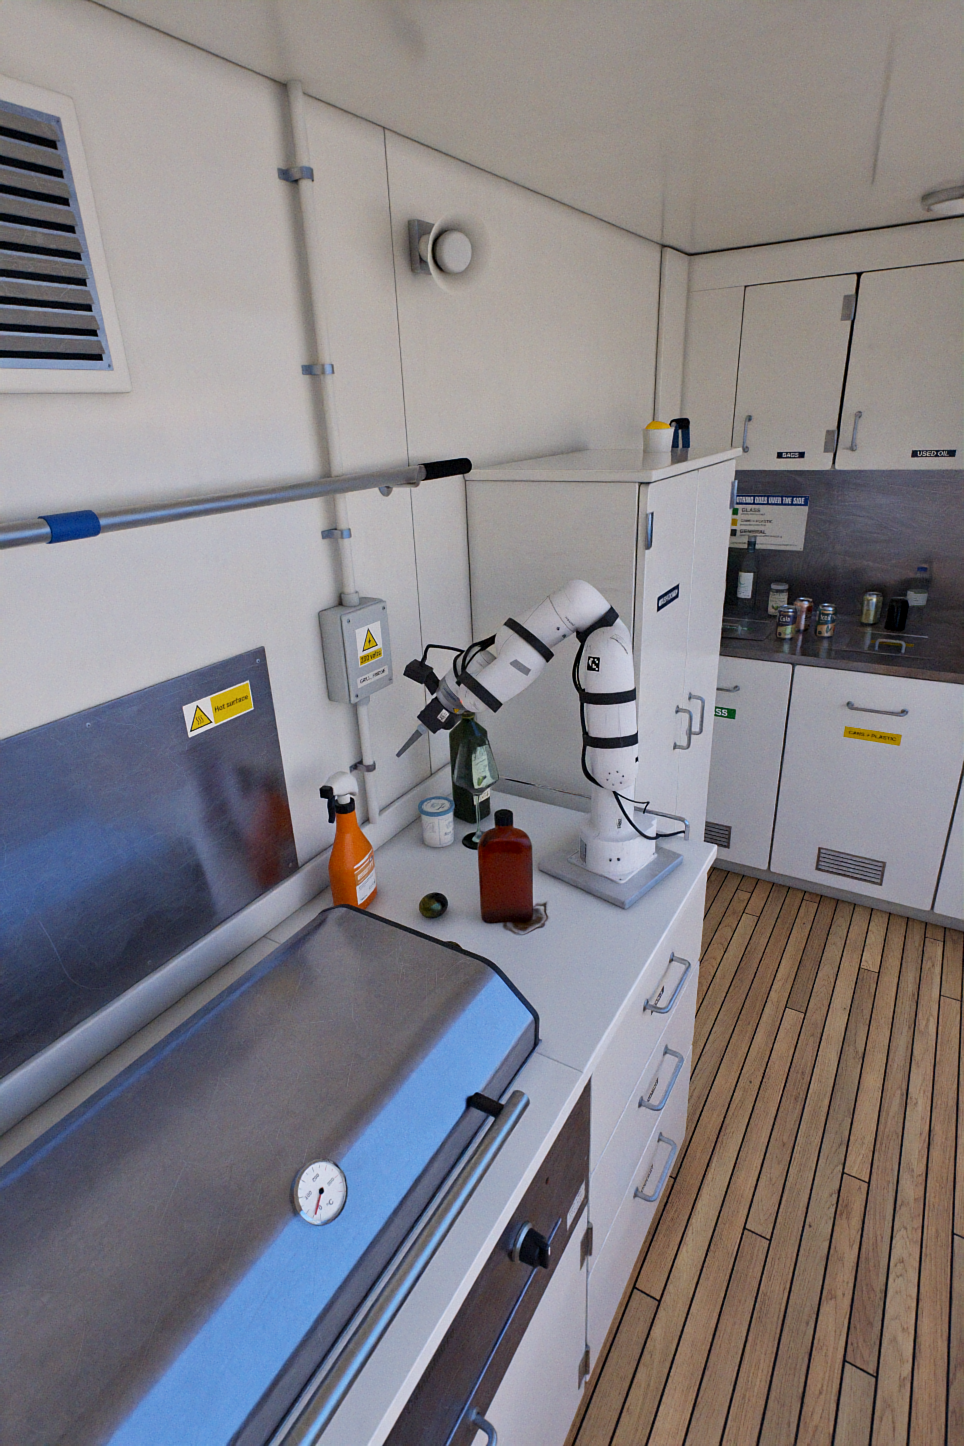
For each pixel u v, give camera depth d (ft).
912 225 7.341
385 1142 2.808
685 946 5.000
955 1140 6.408
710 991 8.091
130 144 3.087
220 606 3.842
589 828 4.813
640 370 7.941
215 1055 3.085
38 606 3.074
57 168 2.790
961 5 3.193
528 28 3.191
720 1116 6.691
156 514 3.199
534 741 5.999
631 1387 4.904
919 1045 7.330
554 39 3.297
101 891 3.515
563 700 5.727
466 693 4.362
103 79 2.961
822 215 6.835
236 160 3.506
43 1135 2.866
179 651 3.679
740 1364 5.000
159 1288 2.288
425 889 4.800
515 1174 3.004
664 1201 6.009
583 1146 3.715
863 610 9.392
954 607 9.259
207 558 3.727
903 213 6.927
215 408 3.625
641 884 4.662
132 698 3.483
